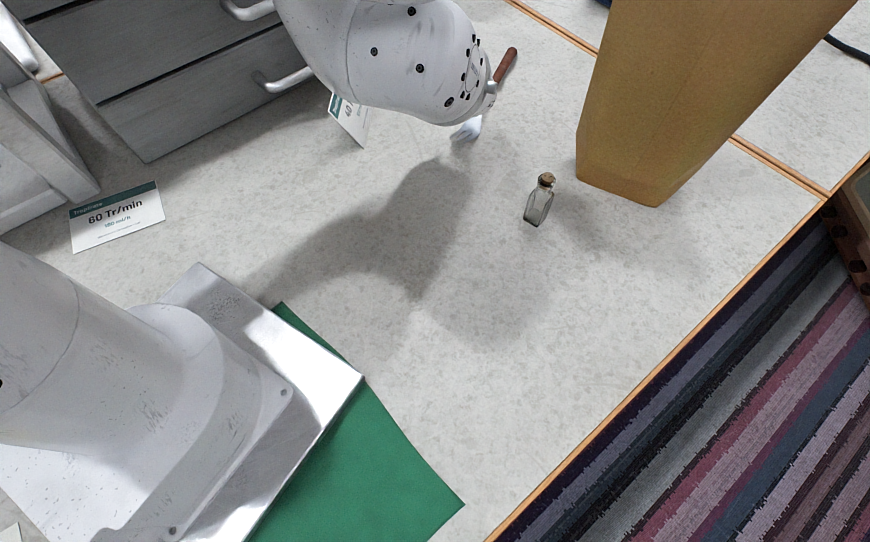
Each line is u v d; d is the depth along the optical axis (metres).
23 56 0.553
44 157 0.410
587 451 1.018
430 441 0.343
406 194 0.463
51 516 0.243
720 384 1.088
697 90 0.340
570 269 0.416
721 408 1.060
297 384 0.351
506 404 0.356
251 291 0.410
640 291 0.404
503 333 0.386
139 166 0.488
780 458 1.004
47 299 0.178
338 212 0.453
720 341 1.142
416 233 0.439
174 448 0.259
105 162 0.492
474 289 0.407
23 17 0.329
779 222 0.439
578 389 0.361
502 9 0.624
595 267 0.417
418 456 0.336
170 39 0.403
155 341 0.253
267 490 0.314
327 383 0.351
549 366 0.371
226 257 0.429
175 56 0.415
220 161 0.490
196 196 0.466
